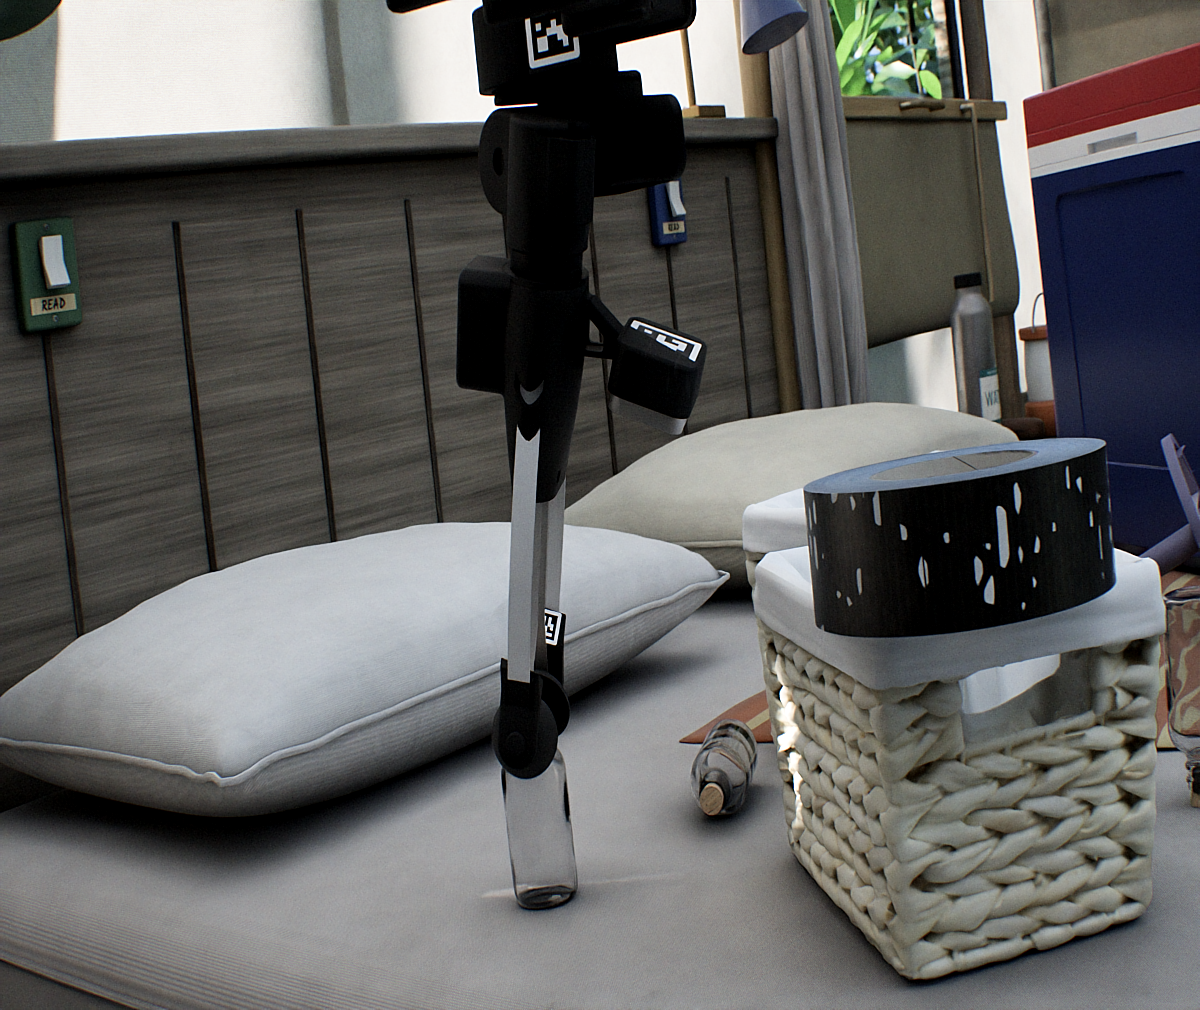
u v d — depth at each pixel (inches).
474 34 33.40
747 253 92.77
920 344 118.59
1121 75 56.88
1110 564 26.91
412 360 71.19
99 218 58.33
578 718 53.18
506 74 32.88
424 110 78.47
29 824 50.32
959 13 125.14
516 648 34.38
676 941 33.18
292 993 35.59
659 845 39.33
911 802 28.40
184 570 61.00
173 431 60.81
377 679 45.93
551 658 37.14
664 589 56.12
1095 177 59.67
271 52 70.31
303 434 66.04
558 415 33.52
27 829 49.74
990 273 117.93
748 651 58.95
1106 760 29.00
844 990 29.37
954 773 28.52
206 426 62.08
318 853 43.14
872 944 30.77
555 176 32.16
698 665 58.05
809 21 91.23
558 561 36.94
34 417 55.88
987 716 28.93
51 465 56.39
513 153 32.61
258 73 69.75
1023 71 136.39
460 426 73.47
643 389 32.95
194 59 67.22
